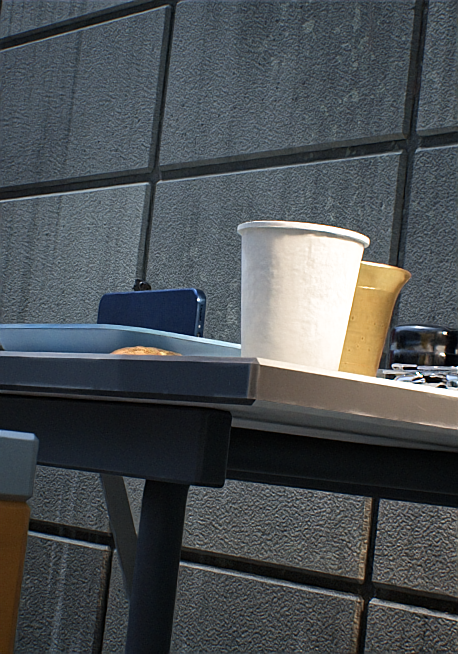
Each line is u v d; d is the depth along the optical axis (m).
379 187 1.449
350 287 0.852
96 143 1.844
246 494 1.536
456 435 0.806
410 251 1.405
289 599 1.466
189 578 1.588
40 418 0.924
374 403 0.764
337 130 1.507
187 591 1.588
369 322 0.986
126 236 1.766
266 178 1.583
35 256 1.917
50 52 1.958
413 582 1.344
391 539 1.372
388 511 1.380
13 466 0.371
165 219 1.712
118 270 1.769
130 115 1.795
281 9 1.602
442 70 1.405
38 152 1.946
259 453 0.911
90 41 1.886
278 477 1.302
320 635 1.426
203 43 1.702
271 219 1.567
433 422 0.789
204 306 1.123
